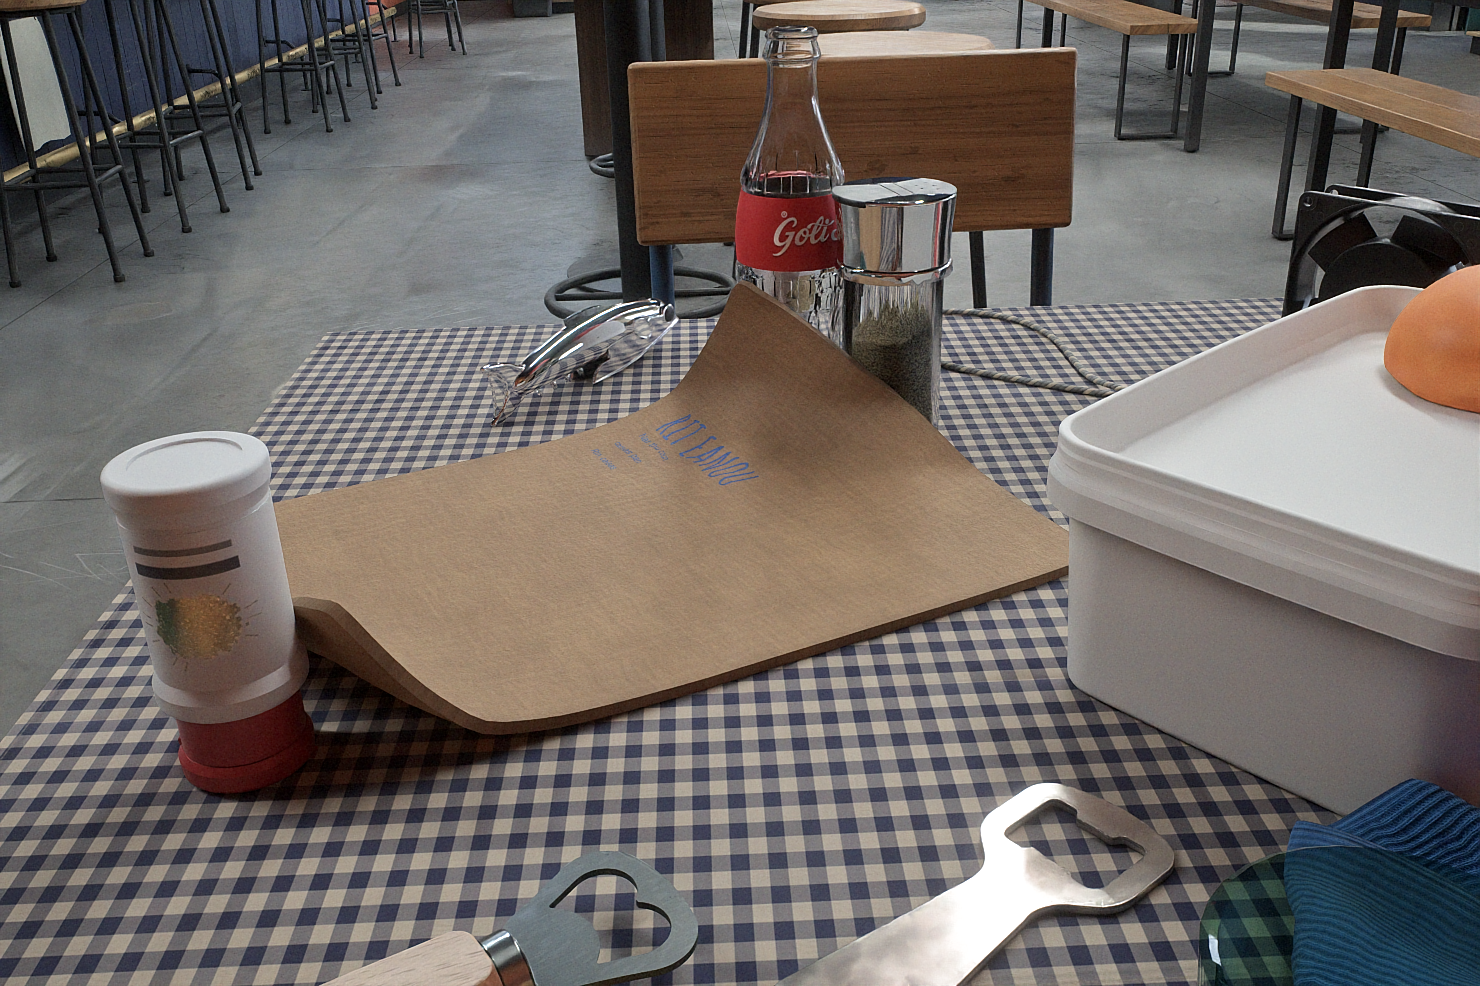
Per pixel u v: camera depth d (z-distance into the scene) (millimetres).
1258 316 753
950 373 681
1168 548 356
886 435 555
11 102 4367
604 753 391
